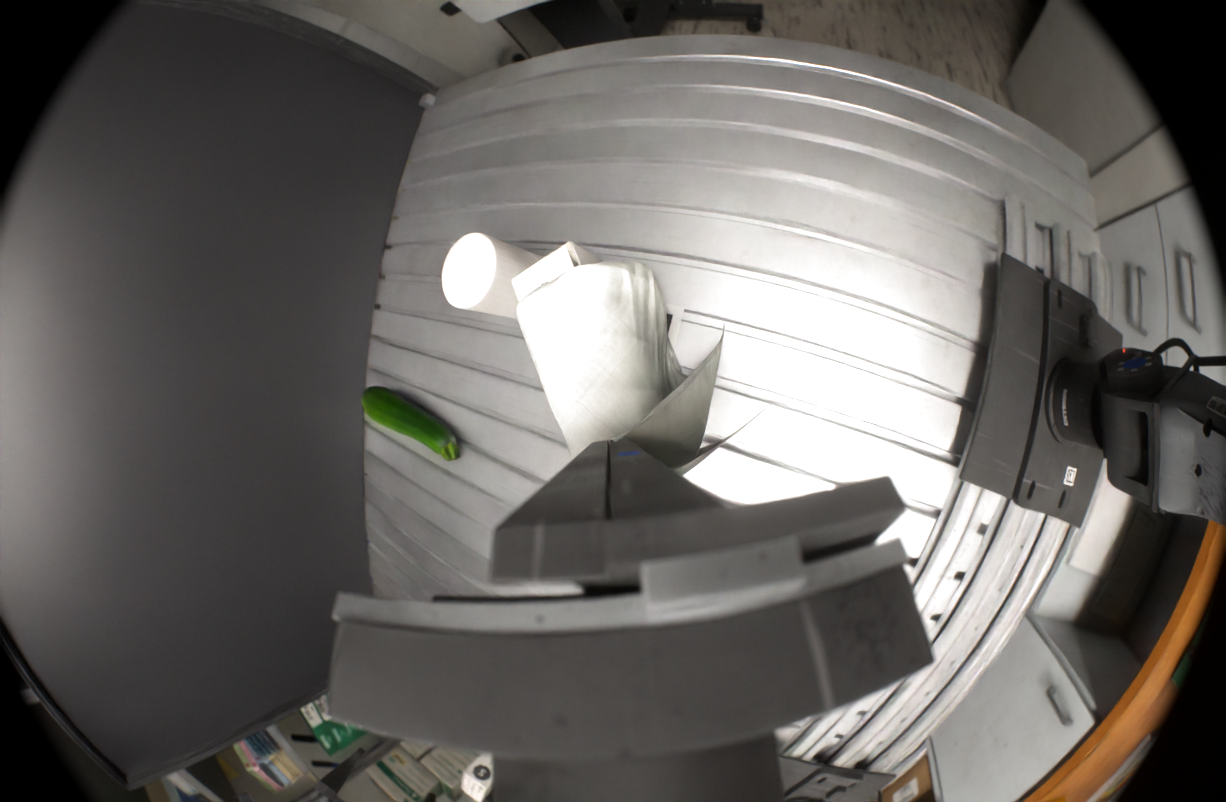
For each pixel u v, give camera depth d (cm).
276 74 19.4
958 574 22.3
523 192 36.2
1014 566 18.0
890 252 22.5
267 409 38.3
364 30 27.0
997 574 17.5
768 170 25.6
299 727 87.4
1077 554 26.5
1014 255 14.3
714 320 30.9
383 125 37.9
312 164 31.7
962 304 19.7
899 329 22.9
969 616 19.0
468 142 39.0
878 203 22.5
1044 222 12.8
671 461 18.9
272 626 41.4
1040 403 14.1
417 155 43.7
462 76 47.5
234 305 29.8
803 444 27.8
